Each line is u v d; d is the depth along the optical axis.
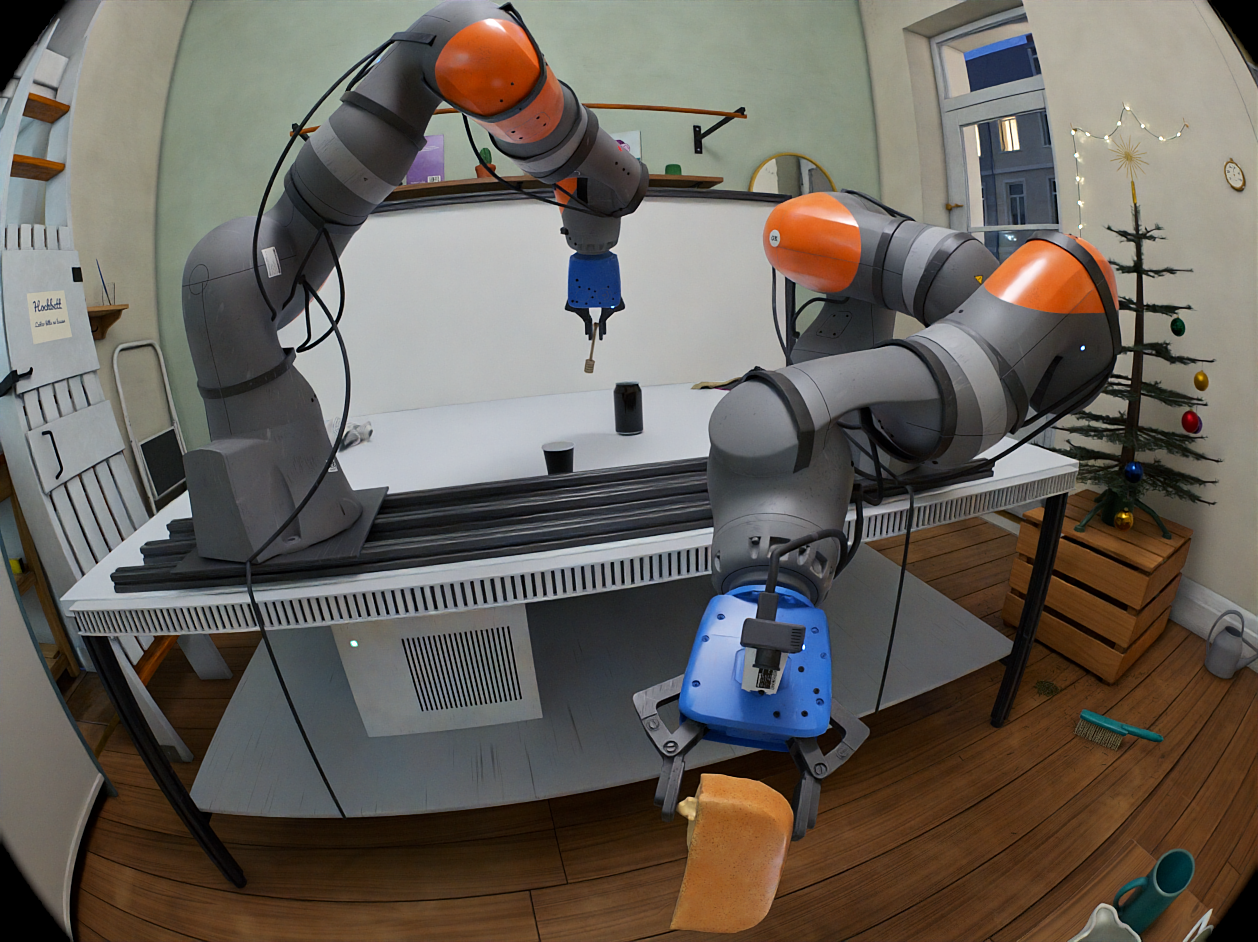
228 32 1.675
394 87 0.540
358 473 1.124
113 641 0.959
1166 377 1.410
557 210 1.800
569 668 1.262
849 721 0.350
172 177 1.840
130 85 1.280
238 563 0.612
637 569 0.725
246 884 0.764
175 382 2.123
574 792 0.903
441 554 0.700
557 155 0.736
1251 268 0.900
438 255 1.739
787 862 0.930
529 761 0.971
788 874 0.900
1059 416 0.526
